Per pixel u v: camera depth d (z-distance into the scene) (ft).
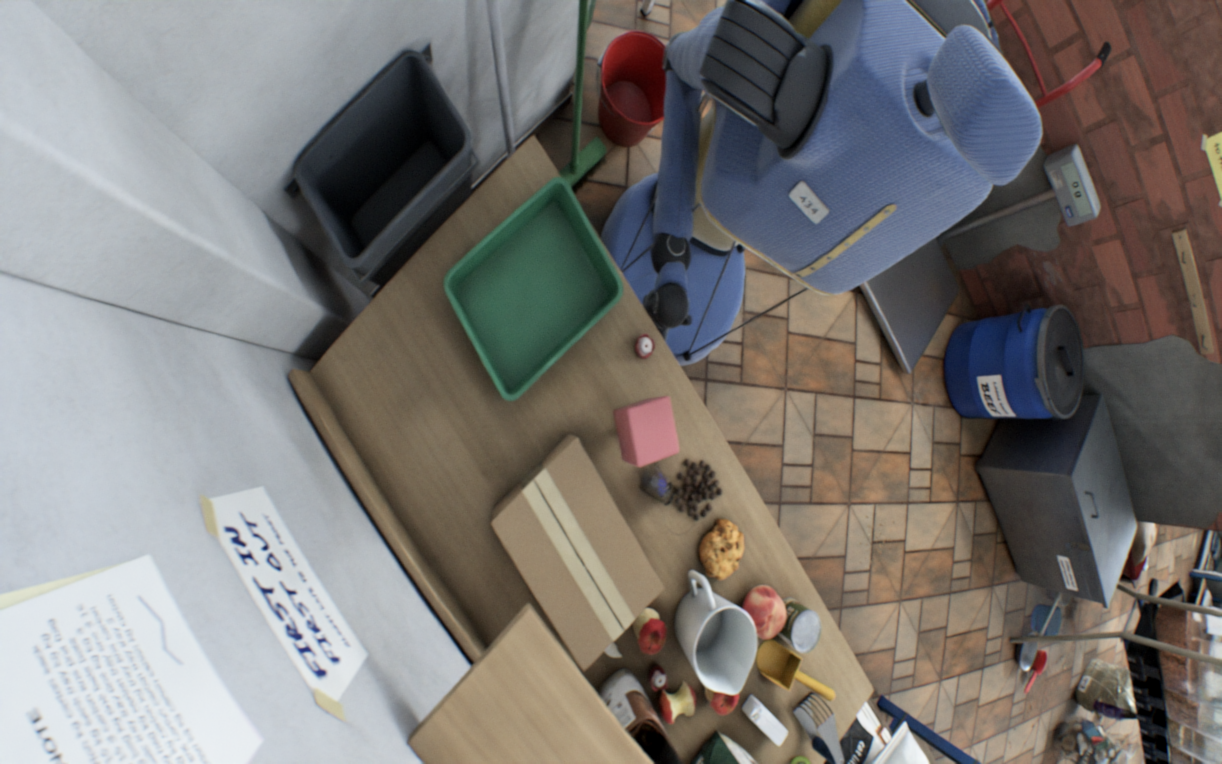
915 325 7.101
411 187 3.824
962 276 7.657
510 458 3.287
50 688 0.551
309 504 2.201
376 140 3.296
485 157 5.536
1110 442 5.933
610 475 3.421
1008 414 6.495
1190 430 4.748
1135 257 4.723
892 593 7.127
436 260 3.237
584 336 3.425
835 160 2.499
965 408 7.228
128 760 0.650
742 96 2.336
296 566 1.770
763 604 3.355
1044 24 4.486
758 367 6.766
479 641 3.066
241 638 1.238
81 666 0.650
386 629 2.204
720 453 3.595
